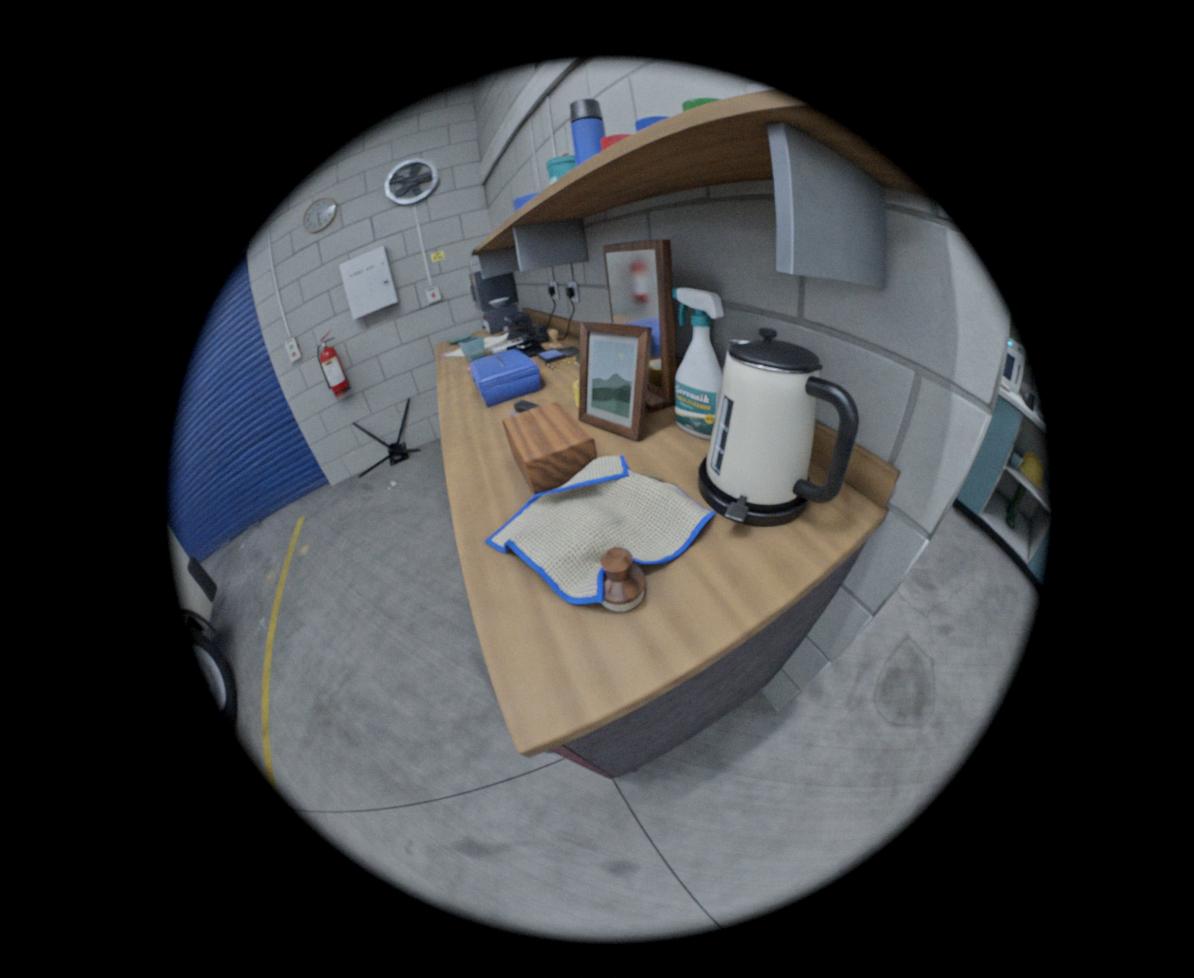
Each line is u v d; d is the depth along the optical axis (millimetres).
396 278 1870
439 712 1052
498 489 570
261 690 973
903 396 351
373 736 938
